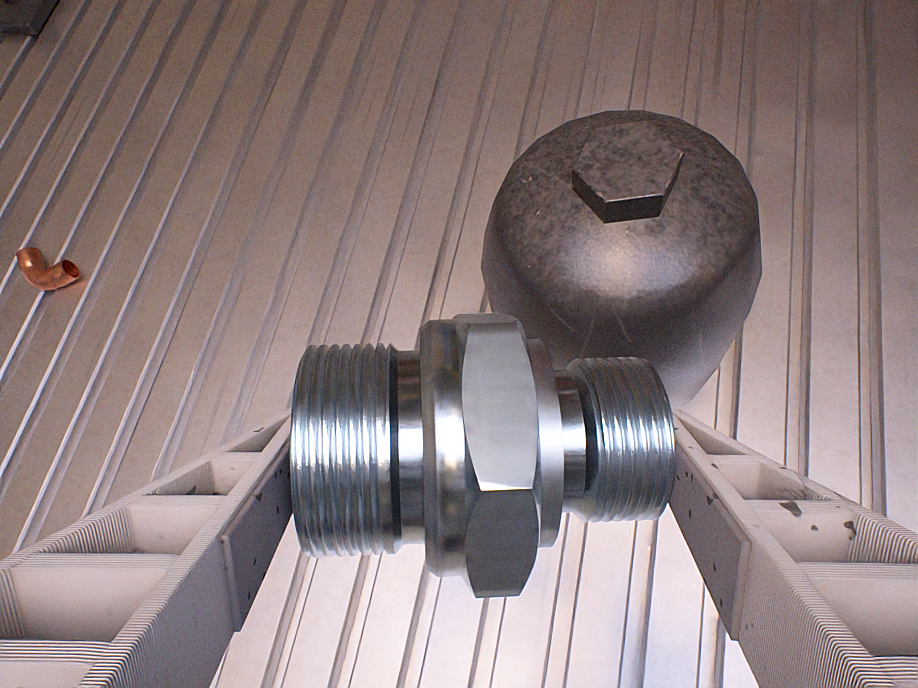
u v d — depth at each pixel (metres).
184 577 0.066
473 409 0.087
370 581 0.337
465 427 0.086
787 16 0.423
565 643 0.311
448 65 0.471
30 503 0.374
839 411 0.321
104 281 0.429
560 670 0.307
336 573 0.330
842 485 0.308
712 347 0.234
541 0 0.465
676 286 0.210
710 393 0.335
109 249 0.442
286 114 0.462
